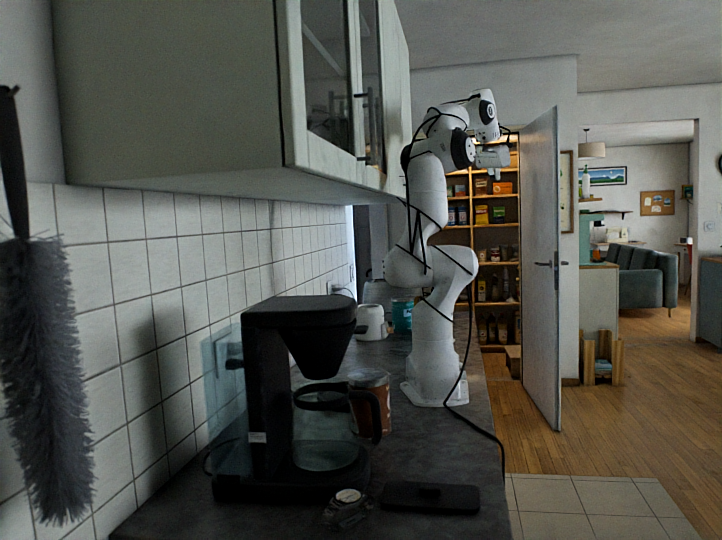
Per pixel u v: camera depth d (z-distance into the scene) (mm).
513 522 2167
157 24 641
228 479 822
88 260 727
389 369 1531
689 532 2010
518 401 3577
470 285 5181
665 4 2704
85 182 689
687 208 8899
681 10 2792
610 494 2332
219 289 1133
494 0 2601
